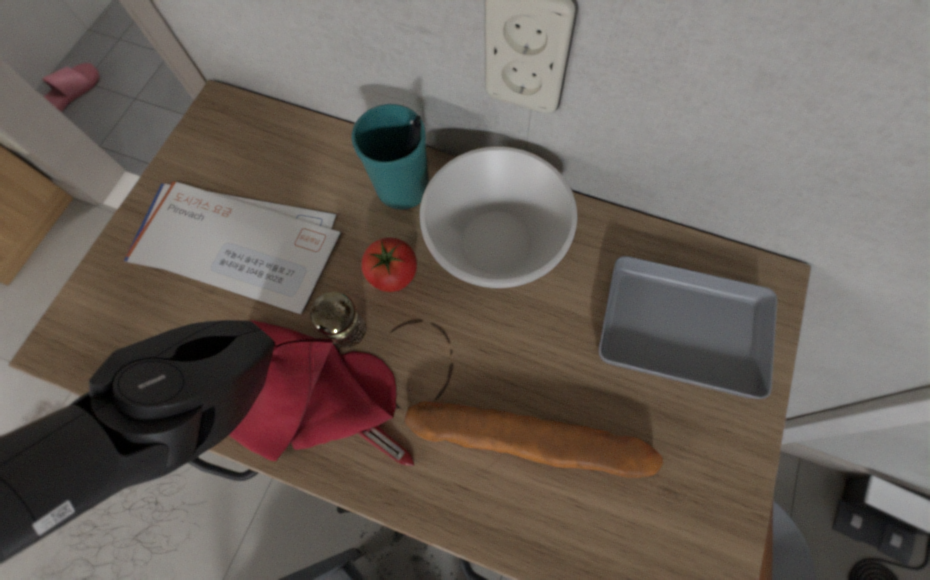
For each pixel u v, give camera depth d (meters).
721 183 0.513
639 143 0.504
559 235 0.527
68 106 1.666
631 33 0.400
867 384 0.796
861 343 0.693
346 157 0.629
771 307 0.535
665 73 0.421
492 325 0.551
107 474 0.312
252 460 0.506
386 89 0.569
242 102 0.660
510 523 0.483
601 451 0.479
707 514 0.484
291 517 1.227
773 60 0.378
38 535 0.288
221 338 0.398
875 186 0.448
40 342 0.550
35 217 1.455
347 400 0.510
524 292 0.564
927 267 0.516
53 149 1.347
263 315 0.558
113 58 1.735
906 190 0.440
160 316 0.559
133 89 1.687
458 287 0.567
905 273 0.535
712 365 0.531
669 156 0.505
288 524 1.222
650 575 0.466
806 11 0.339
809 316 0.679
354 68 0.557
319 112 0.660
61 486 0.291
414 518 0.485
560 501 0.489
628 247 0.582
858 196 0.465
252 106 0.658
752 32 0.365
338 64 0.560
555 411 0.519
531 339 0.545
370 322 0.554
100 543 1.212
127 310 0.562
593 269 0.573
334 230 0.590
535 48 0.443
